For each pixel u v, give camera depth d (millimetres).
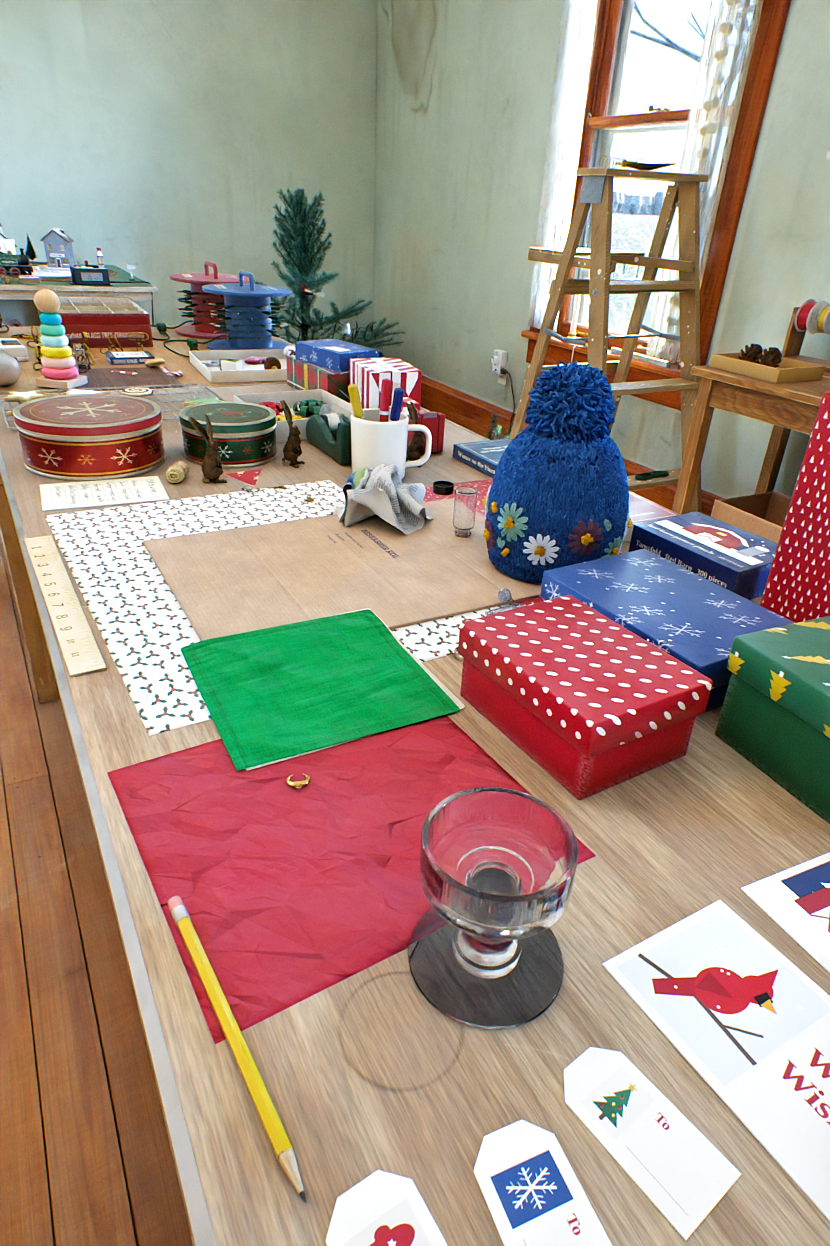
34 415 1073
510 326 3721
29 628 1773
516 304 3651
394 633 744
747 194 2529
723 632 664
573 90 3006
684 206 2551
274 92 4149
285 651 694
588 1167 342
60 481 1067
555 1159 343
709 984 423
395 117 4263
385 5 4145
